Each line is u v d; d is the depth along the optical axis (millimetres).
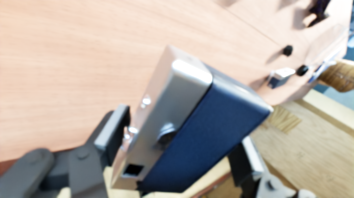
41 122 194
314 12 400
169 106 62
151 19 190
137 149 77
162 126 69
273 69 537
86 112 225
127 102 259
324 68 1112
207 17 235
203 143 83
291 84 861
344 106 3322
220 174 2542
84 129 243
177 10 201
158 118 66
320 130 1694
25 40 135
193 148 84
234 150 94
